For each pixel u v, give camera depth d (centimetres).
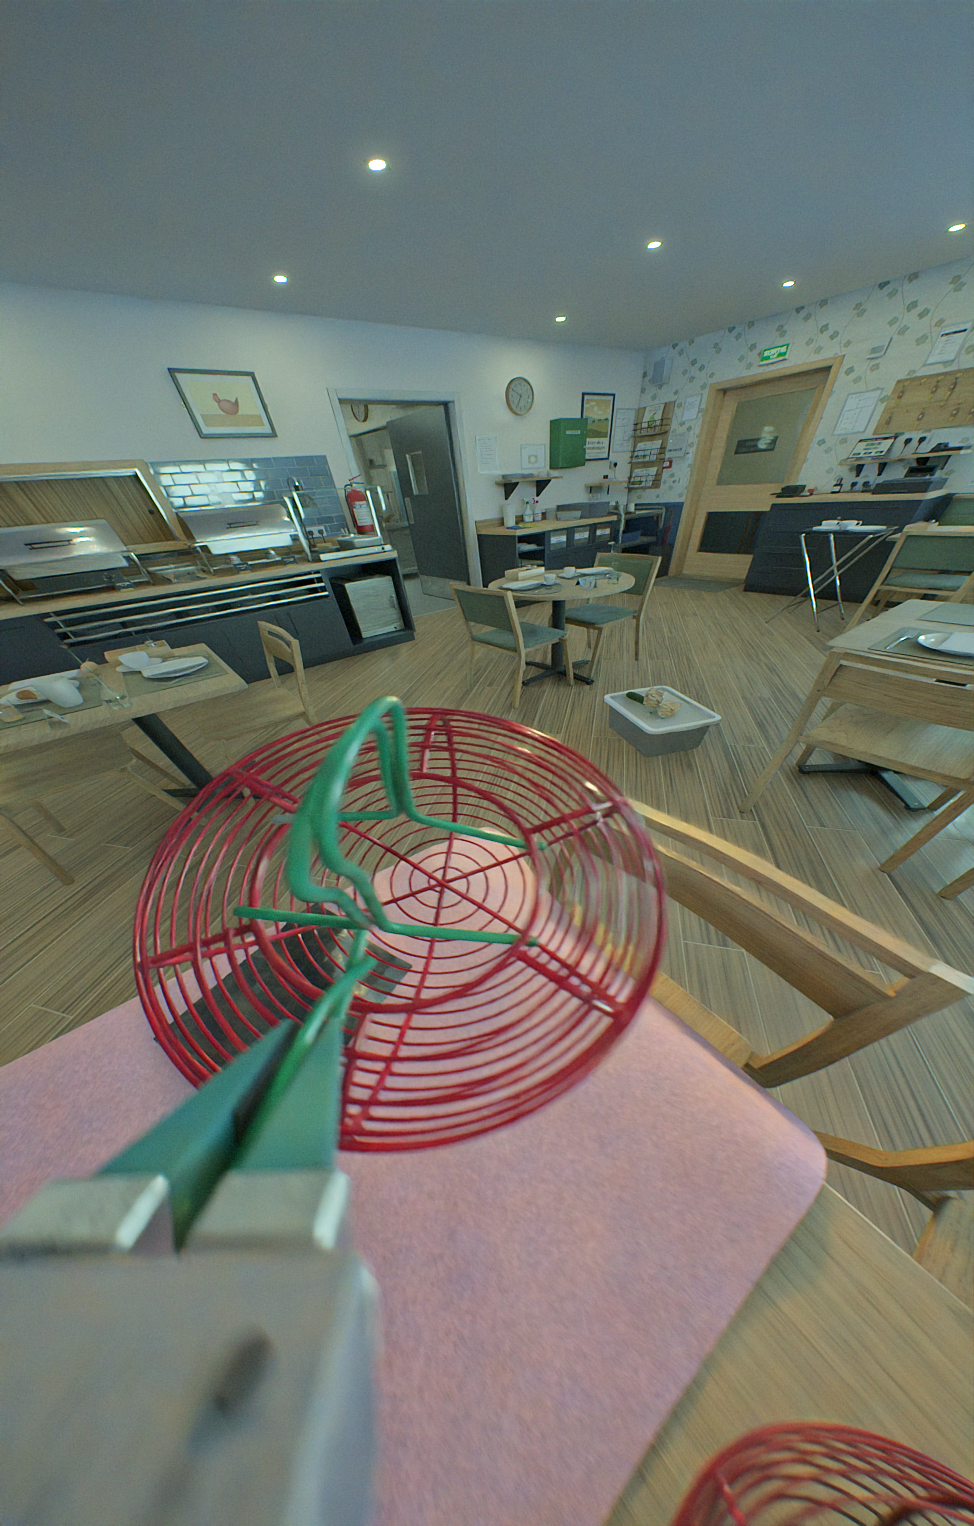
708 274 260.2
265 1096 10.6
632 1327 28.2
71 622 281.2
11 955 129.7
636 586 259.2
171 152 138.7
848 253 248.8
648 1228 31.8
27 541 216.3
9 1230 6.8
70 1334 5.2
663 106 137.4
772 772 144.6
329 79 119.1
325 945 52.0
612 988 47.3
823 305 320.1
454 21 107.1
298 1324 5.2
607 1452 24.7
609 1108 37.9
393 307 268.0
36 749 247.7
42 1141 39.0
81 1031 47.0
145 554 288.3
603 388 413.4
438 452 381.5
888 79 134.7
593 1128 36.9
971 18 117.7
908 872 131.3
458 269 228.5
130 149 136.2
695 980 108.4
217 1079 10.4
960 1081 87.2
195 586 256.5
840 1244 30.7
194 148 137.9
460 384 340.2
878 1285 29.1
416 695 273.3
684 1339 27.7
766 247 233.6
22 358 218.2
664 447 450.3
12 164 138.0
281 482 309.0
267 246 193.5
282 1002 48.0
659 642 324.1
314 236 189.2
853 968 44.9
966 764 113.5
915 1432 24.6
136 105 121.8
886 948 42.0
